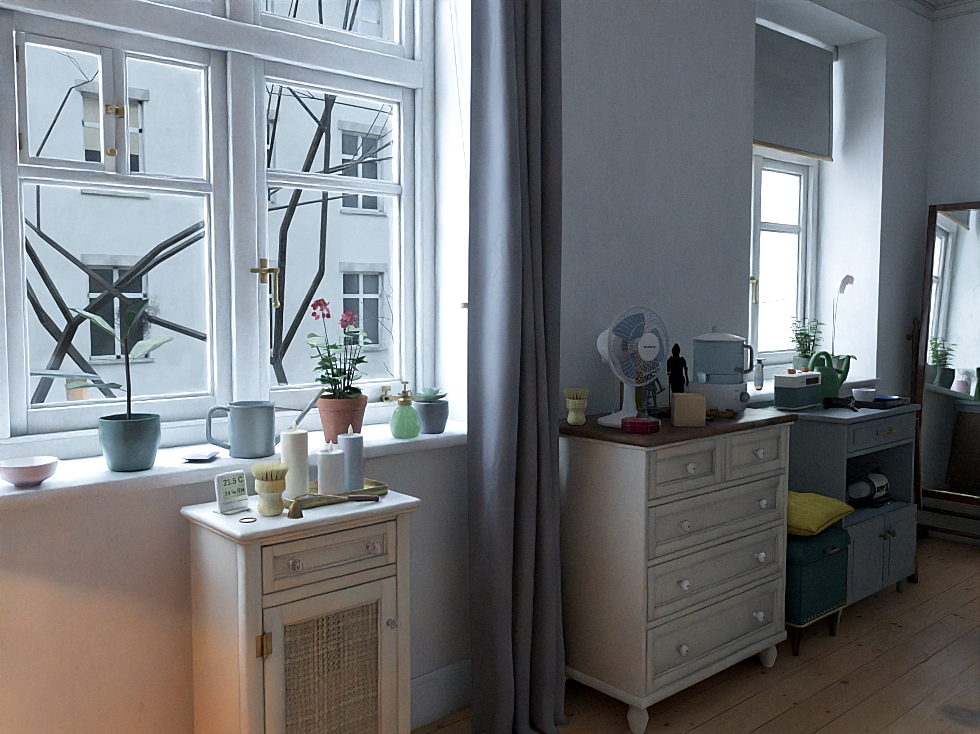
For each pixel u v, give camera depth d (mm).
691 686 2736
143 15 2120
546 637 2421
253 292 2357
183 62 2239
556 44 2373
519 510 2405
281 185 2440
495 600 2360
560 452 2575
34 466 1736
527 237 2354
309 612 1811
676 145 3043
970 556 4114
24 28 1982
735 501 2659
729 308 3311
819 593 2995
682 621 2496
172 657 2003
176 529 1994
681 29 3027
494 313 2331
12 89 1973
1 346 1961
